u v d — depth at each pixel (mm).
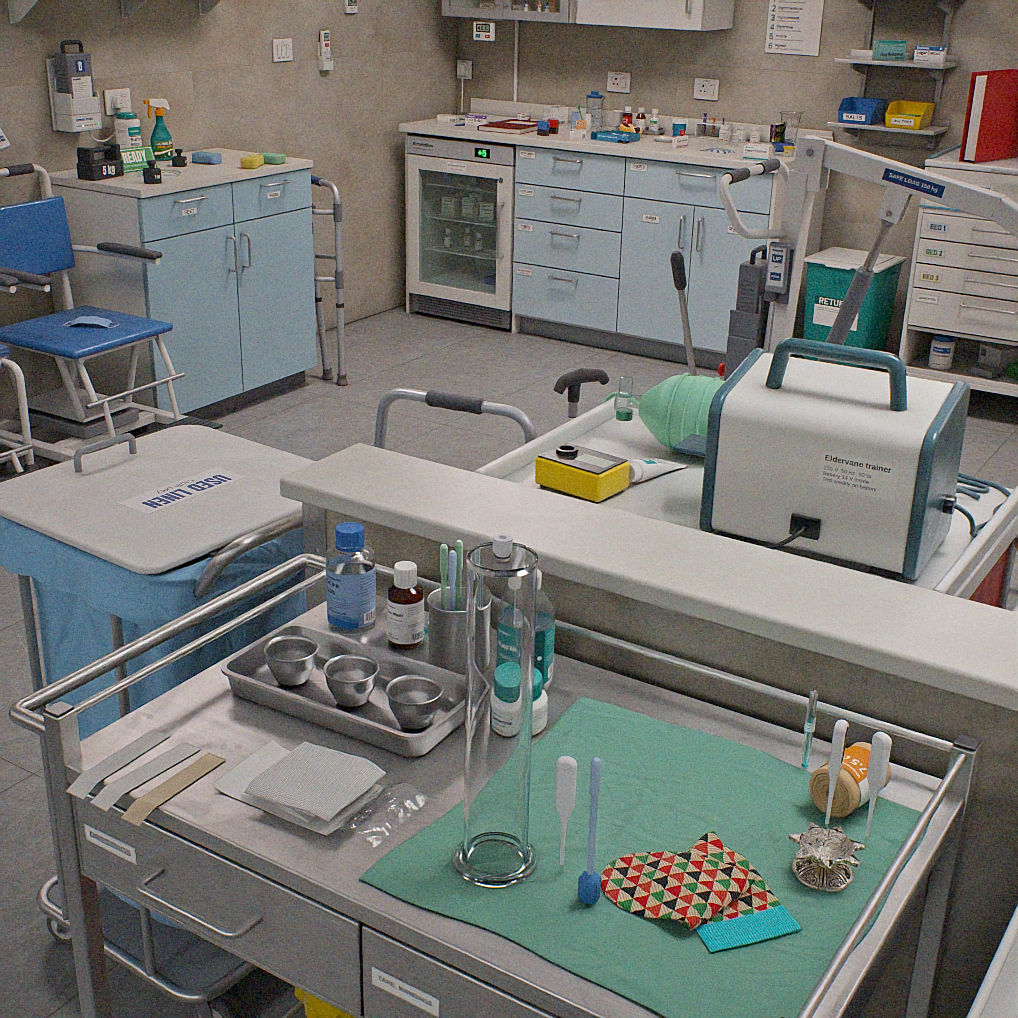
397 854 1270
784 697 1465
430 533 1757
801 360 1884
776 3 5721
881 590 1589
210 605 1663
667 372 5793
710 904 1186
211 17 5259
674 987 1116
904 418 1726
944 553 1861
